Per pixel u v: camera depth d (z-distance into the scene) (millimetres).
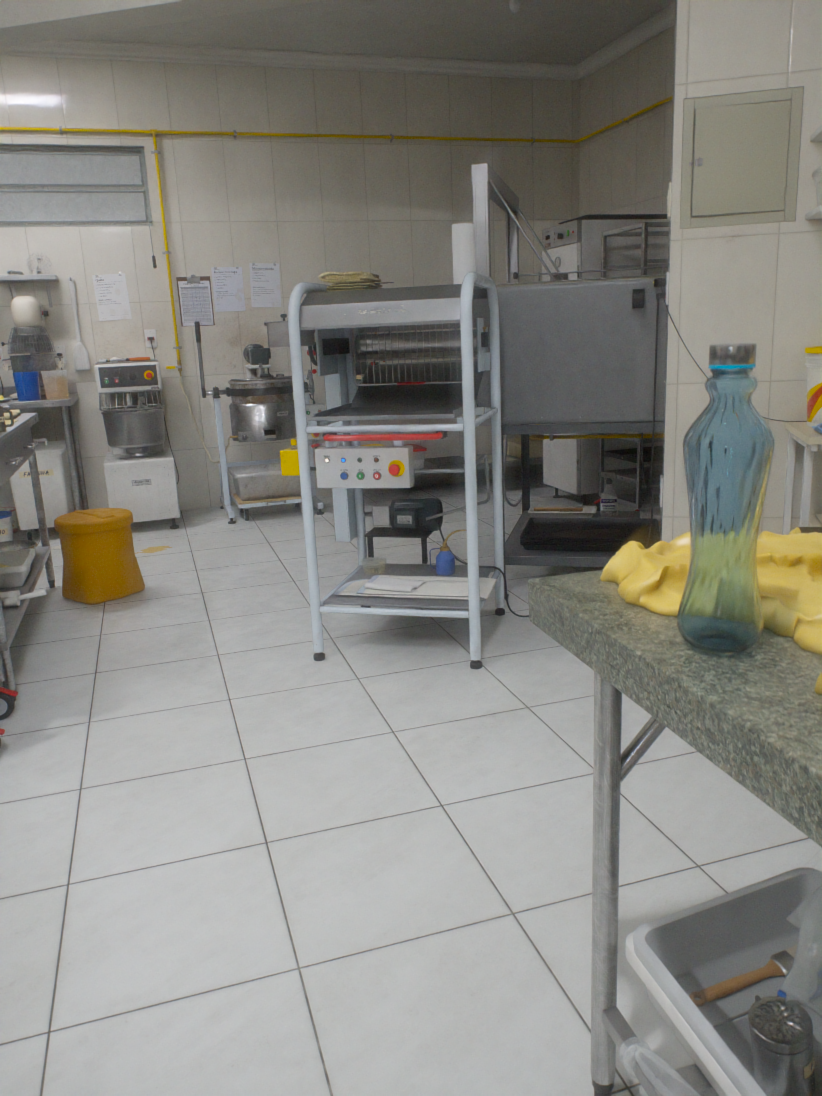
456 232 2988
